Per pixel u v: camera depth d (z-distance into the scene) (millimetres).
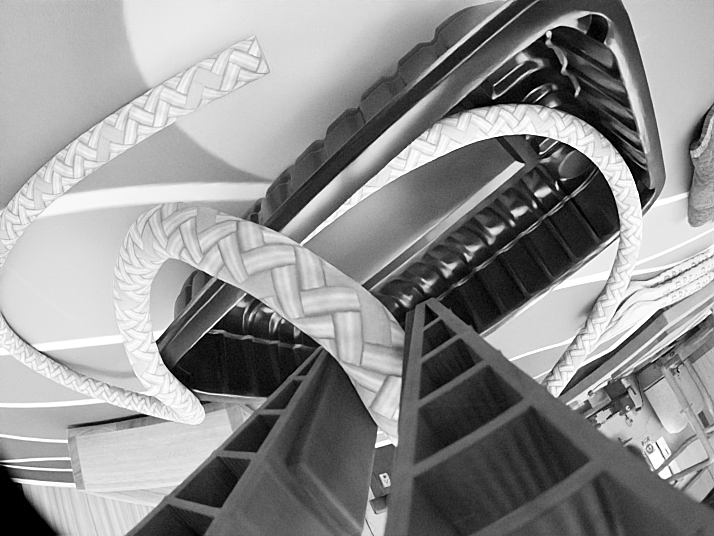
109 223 117
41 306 125
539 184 194
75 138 92
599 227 182
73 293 129
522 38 80
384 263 193
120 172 107
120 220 118
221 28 92
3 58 64
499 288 200
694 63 177
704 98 206
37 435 205
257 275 58
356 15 105
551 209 193
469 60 79
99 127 88
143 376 102
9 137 79
